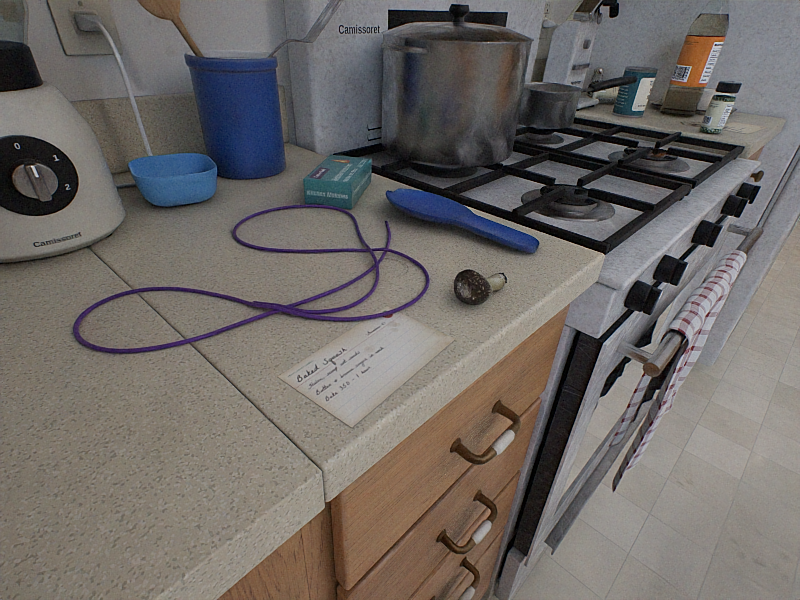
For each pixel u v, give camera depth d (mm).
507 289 458
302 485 265
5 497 254
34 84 440
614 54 1473
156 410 308
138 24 655
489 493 649
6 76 414
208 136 672
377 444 311
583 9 1174
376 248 509
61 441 285
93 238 486
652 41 1394
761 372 1779
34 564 226
